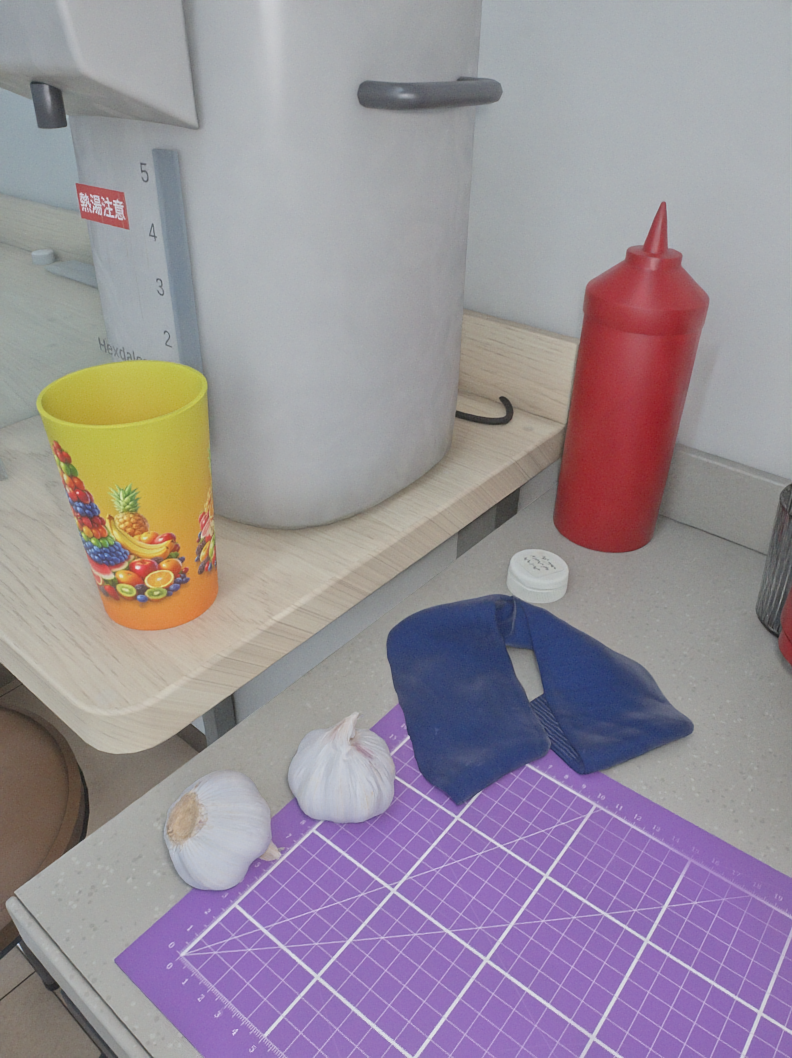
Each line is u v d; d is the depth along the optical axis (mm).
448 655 468
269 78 345
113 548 379
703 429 577
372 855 356
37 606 428
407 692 441
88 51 304
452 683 448
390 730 420
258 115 354
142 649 401
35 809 662
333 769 349
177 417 352
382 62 368
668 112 497
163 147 377
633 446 519
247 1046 286
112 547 379
